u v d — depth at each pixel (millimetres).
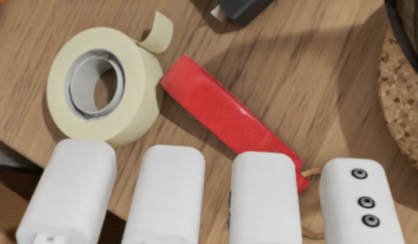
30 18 309
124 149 280
